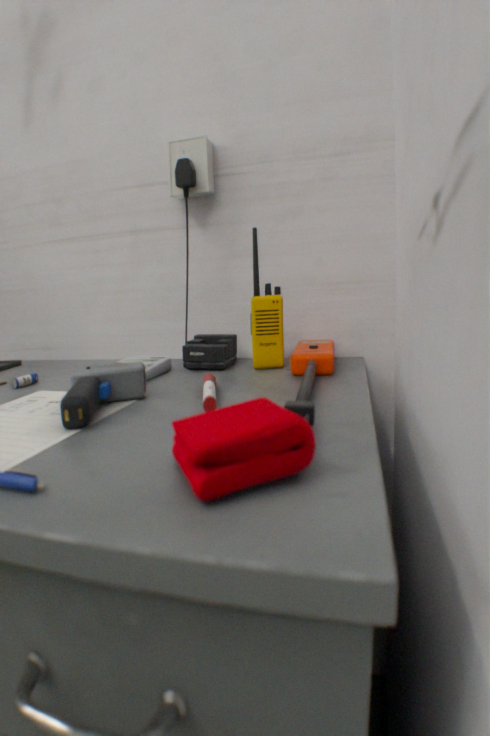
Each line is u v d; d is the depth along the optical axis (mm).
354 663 248
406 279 625
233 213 833
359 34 726
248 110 797
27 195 951
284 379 660
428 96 412
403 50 577
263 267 832
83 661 307
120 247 907
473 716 248
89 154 896
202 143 787
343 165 767
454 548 325
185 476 347
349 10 724
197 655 277
